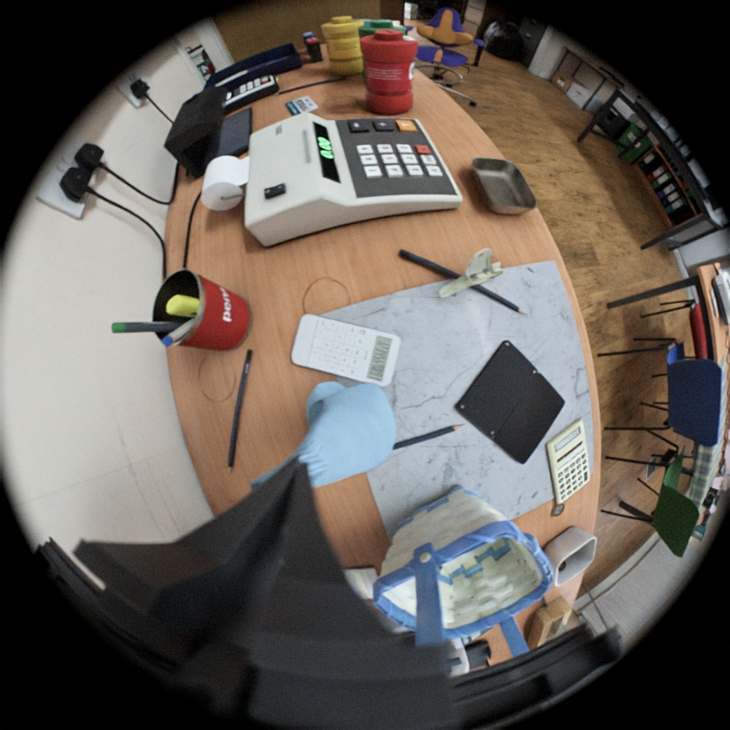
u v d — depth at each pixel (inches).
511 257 10.35
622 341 38.62
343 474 4.60
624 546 36.31
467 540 5.74
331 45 7.39
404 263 10.59
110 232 7.01
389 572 6.47
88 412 5.54
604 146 38.28
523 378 9.88
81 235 4.90
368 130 9.10
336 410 5.59
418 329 10.41
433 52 23.79
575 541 8.38
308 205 8.37
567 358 10.03
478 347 10.28
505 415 9.90
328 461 3.71
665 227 36.55
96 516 4.09
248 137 10.74
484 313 10.29
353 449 4.75
